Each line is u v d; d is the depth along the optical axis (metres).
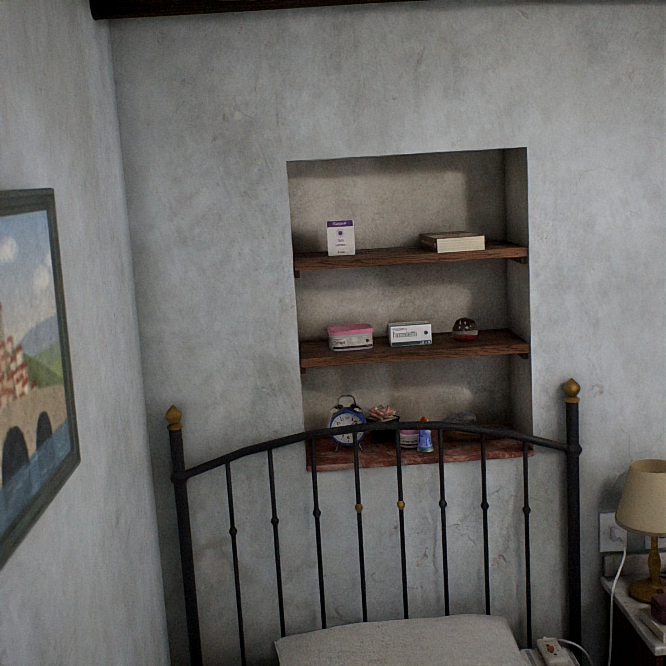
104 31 2.110
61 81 1.681
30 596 1.309
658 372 2.376
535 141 2.259
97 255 1.879
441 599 2.458
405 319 2.577
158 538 2.388
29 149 1.447
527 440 2.347
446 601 2.418
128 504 2.029
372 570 2.435
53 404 1.409
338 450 2.482
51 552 1.423
